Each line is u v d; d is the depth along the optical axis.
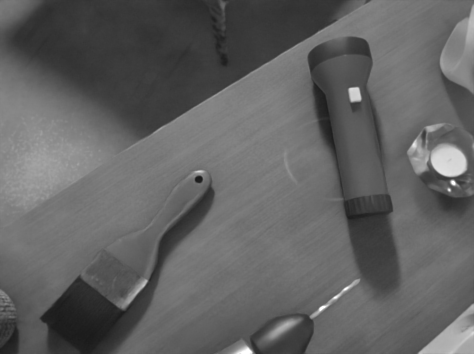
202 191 0.428
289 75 0.481
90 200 0.439
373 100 0.472
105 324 0.390
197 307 0.409
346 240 0.428
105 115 1.343
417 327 0.404
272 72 0.482
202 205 0.438
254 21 1.444
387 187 0.443
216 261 0.422
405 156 0.453
